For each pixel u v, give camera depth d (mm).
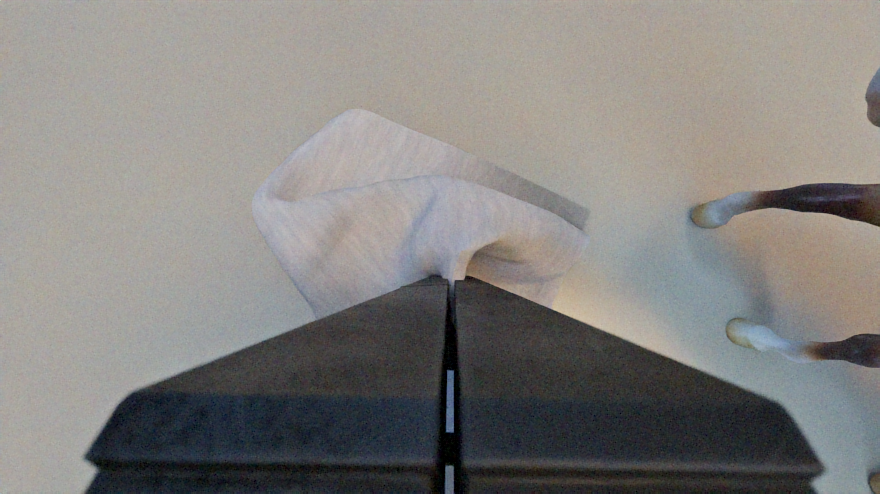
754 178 167
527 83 171
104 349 154
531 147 168
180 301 157
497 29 175
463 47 173
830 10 179
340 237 143
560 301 159
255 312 156
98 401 151
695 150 169
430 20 175
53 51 170
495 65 172
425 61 172
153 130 166
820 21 178
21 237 159
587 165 167
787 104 172
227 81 169
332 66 171
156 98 168
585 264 161
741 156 169
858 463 153
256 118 167
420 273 130
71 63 169
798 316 160
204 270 158
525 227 127
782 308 160
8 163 163
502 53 173
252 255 159
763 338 147
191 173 164
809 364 157
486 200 132
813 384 156
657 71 173
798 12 178
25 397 151
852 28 178
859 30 177
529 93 171
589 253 162
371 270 152
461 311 66
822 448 153
